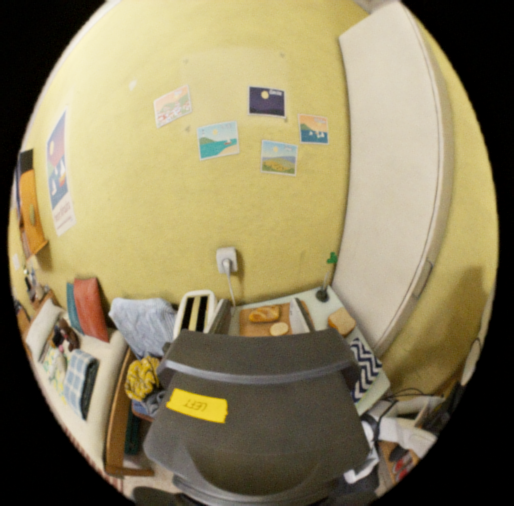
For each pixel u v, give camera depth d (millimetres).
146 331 568
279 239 620
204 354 55
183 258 580
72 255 415
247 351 59
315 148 493
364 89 295
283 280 712
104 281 542
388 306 357
